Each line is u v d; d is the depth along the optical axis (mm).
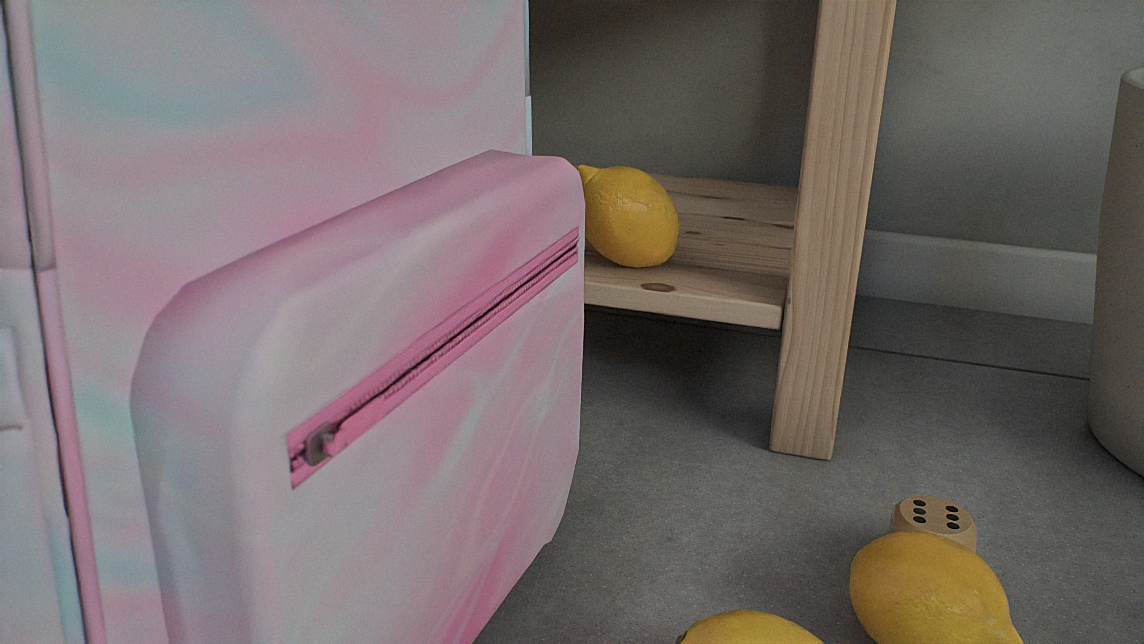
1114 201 591
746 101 879
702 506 567
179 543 277
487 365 382
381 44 343
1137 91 558
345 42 323
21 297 234
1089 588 501
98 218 244
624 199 615
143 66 247
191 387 258
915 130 843
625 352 769
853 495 581
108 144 242
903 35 819
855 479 598
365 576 314
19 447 243
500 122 451
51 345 237
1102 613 483
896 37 821
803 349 594
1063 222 833
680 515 558
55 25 221
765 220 767
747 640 372
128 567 273
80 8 226
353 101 335
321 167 328
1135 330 580
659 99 903
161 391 260
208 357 258
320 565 291
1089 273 831
